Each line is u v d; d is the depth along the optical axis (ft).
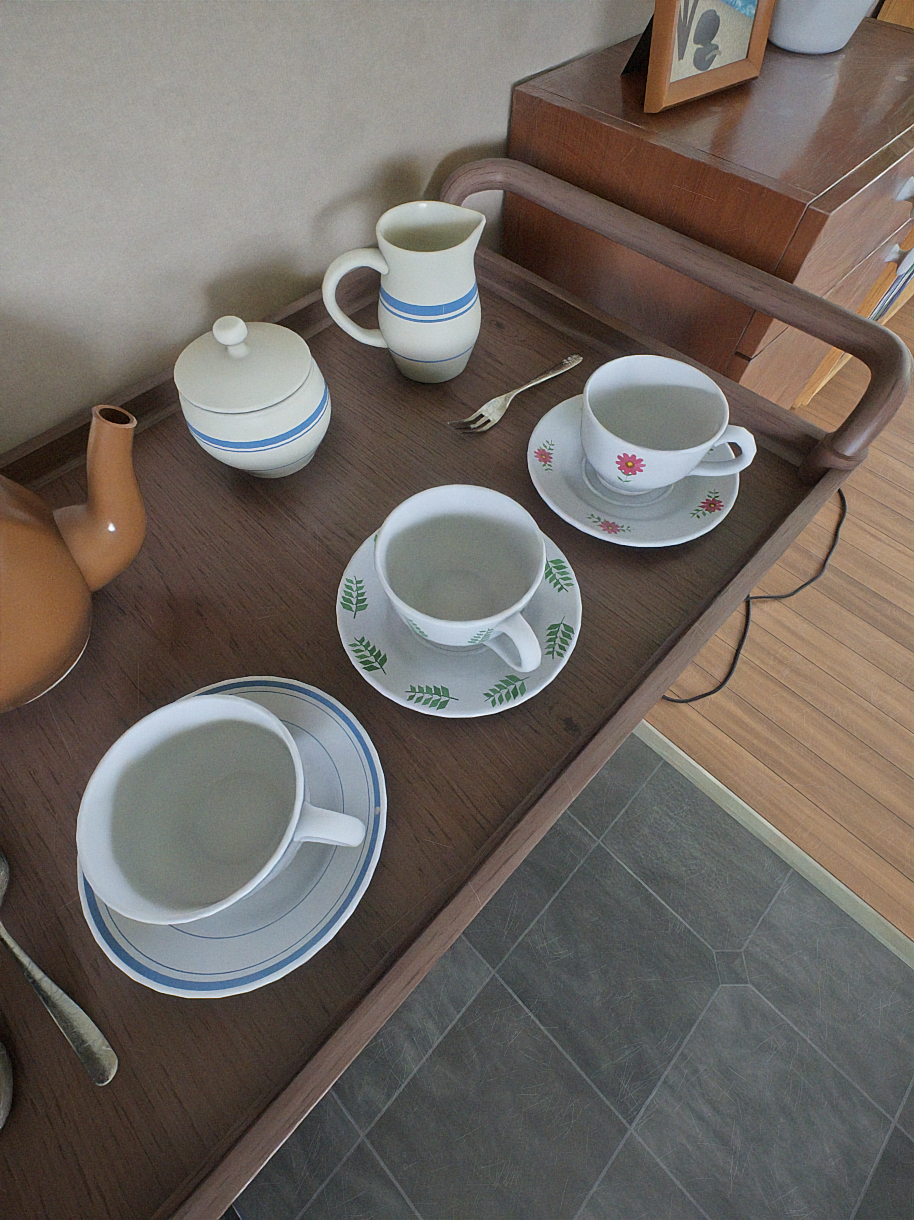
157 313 1.325
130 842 0.754
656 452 0.999
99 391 1.342
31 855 0.861
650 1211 2.327
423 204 1.211
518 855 0.800
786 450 1.284
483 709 0.924
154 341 1.361
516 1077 2.539
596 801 3.140
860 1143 2.437
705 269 1.314
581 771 0.859
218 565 1.128
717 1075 2.548
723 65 1.537
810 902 2.898
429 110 1.500
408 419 1.341
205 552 1.144
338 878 0.808
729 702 3.437
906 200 1.636
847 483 4.330
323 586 1.106
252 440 1.077
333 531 1.173
